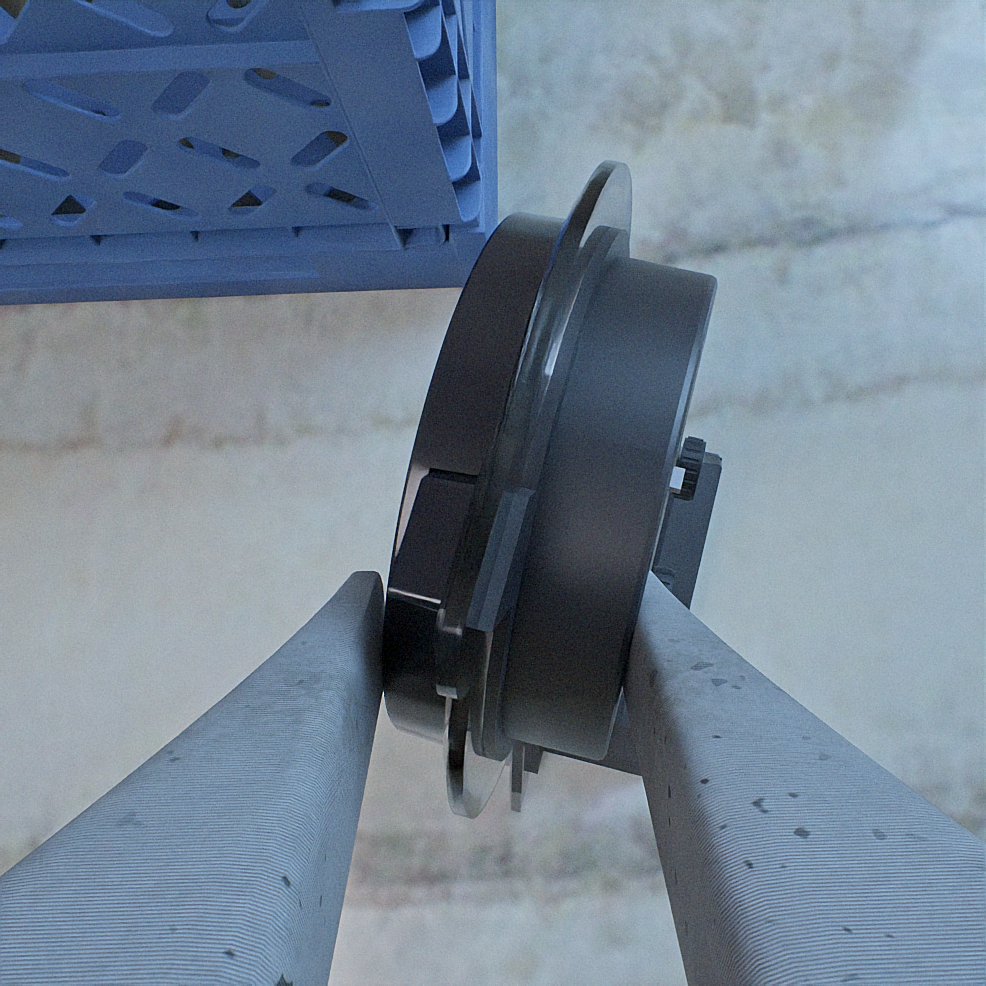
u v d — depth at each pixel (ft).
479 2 0.736
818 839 0.255
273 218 0.711
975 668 0.727
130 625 0.762
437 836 0.723
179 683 0.752
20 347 0.808
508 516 0.349
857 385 0.770
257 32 0.527
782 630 0.739
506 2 0.846
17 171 0.648
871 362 0.773
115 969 0.213
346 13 0.495
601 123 0.821
